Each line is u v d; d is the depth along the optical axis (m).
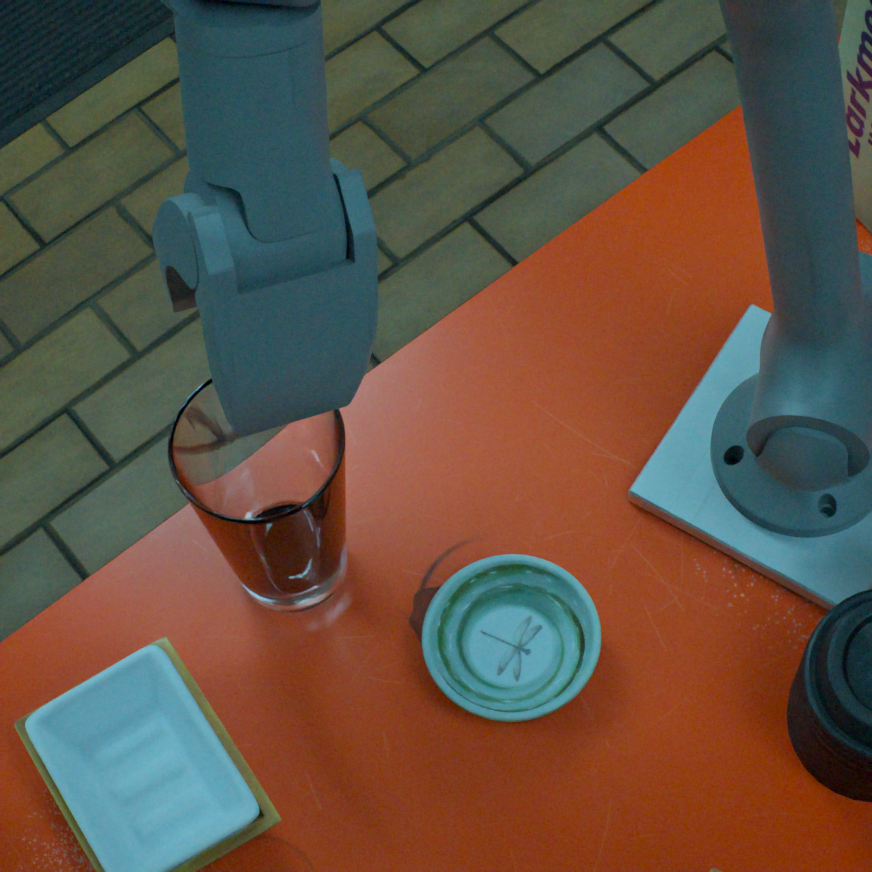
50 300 2.189
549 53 2.316
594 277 1.135
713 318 1.117
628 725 1.003
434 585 1.048
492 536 1.060
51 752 0.963
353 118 2.285
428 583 1.049
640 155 2.235
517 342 1.117
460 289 2.161
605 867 0.967
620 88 2.284
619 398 1.096
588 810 0.982
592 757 0.996
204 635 1.042
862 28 1.010
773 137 0.778
